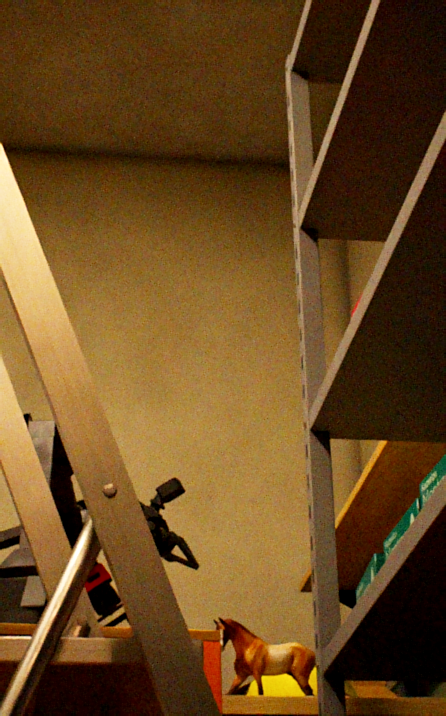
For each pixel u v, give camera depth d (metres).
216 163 4.541
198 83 4.218
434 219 1.928
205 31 4.024
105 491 1.361
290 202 4.517
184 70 4.166
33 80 4.188
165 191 4.476
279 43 4.075
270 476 4.133
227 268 4.392
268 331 4.322
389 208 2.592
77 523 2.760
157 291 4.330
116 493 1.365
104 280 4.323
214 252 4.409
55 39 4.038
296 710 2.365
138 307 4.300
